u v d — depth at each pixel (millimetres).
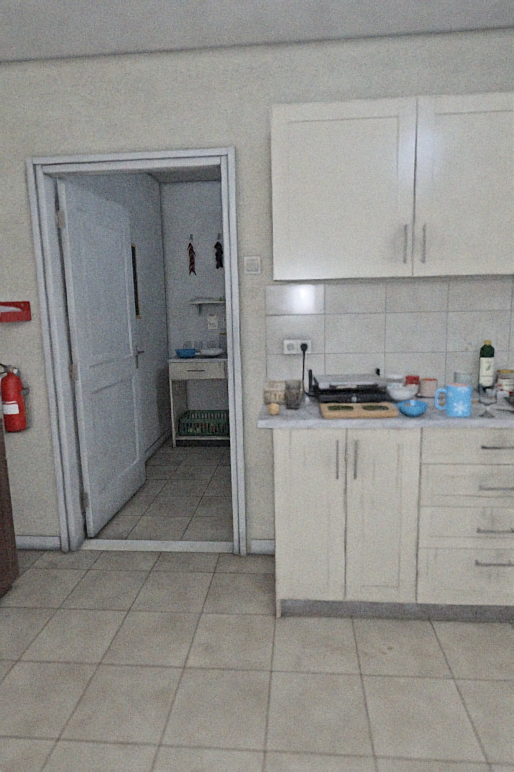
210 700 1718
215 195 4851
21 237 2536
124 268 3437
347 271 2109
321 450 2003
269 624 2114
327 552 2073
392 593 2071
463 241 2058
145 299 4399
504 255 2053
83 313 2811
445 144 2003
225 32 2180
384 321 2454
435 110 1978
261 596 2316
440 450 1963
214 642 2010
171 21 2085
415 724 1602
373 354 2486
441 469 1967
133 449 3576
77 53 2331
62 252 2866
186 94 2357
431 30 2204
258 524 2687
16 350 2638
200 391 5189
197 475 3955
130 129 2405
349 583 2079
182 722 1631
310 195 2078
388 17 2093
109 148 2428
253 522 2687
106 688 1783
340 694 1731
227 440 4710
